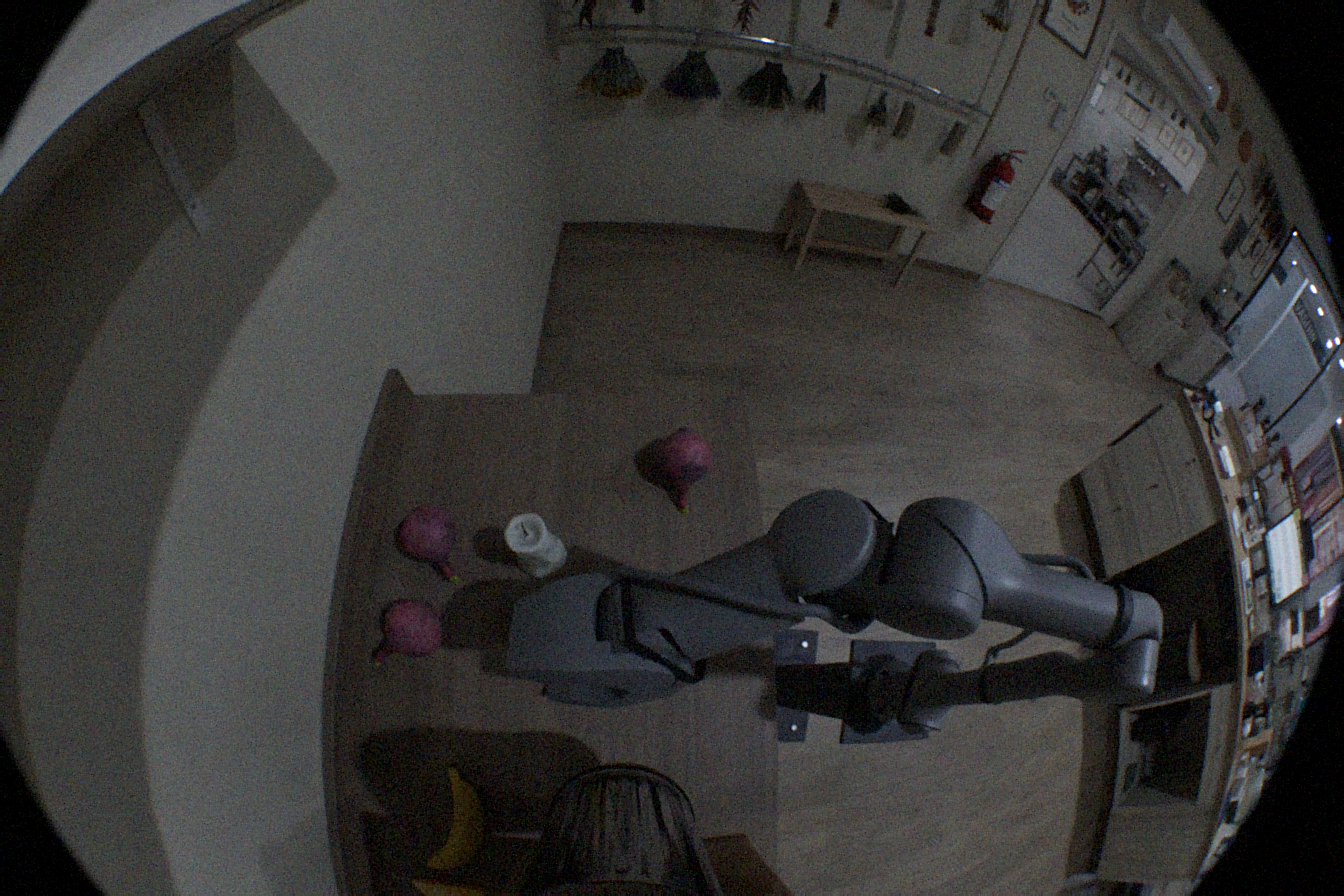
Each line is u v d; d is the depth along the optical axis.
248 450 0.307
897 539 0.231
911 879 0.837
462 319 0.902
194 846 0.094
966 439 1.741
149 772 0.096
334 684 0.380
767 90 1.417
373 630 0.478
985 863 0.801
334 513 0.458
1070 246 3.136
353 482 0.505
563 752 0.431
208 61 0.127
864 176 1.859
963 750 1.091
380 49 0.373
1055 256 2.884
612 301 1.994
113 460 0.144
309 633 0.376
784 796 1.066
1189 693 0.549
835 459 1.657
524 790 0.402
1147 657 0.138
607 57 1.296
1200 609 0.796
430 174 0.642
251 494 0.310
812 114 1.593
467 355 0.951
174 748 0.136
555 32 1.265
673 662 0.286
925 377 1.899
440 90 0.591
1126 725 0.879
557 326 1.907
